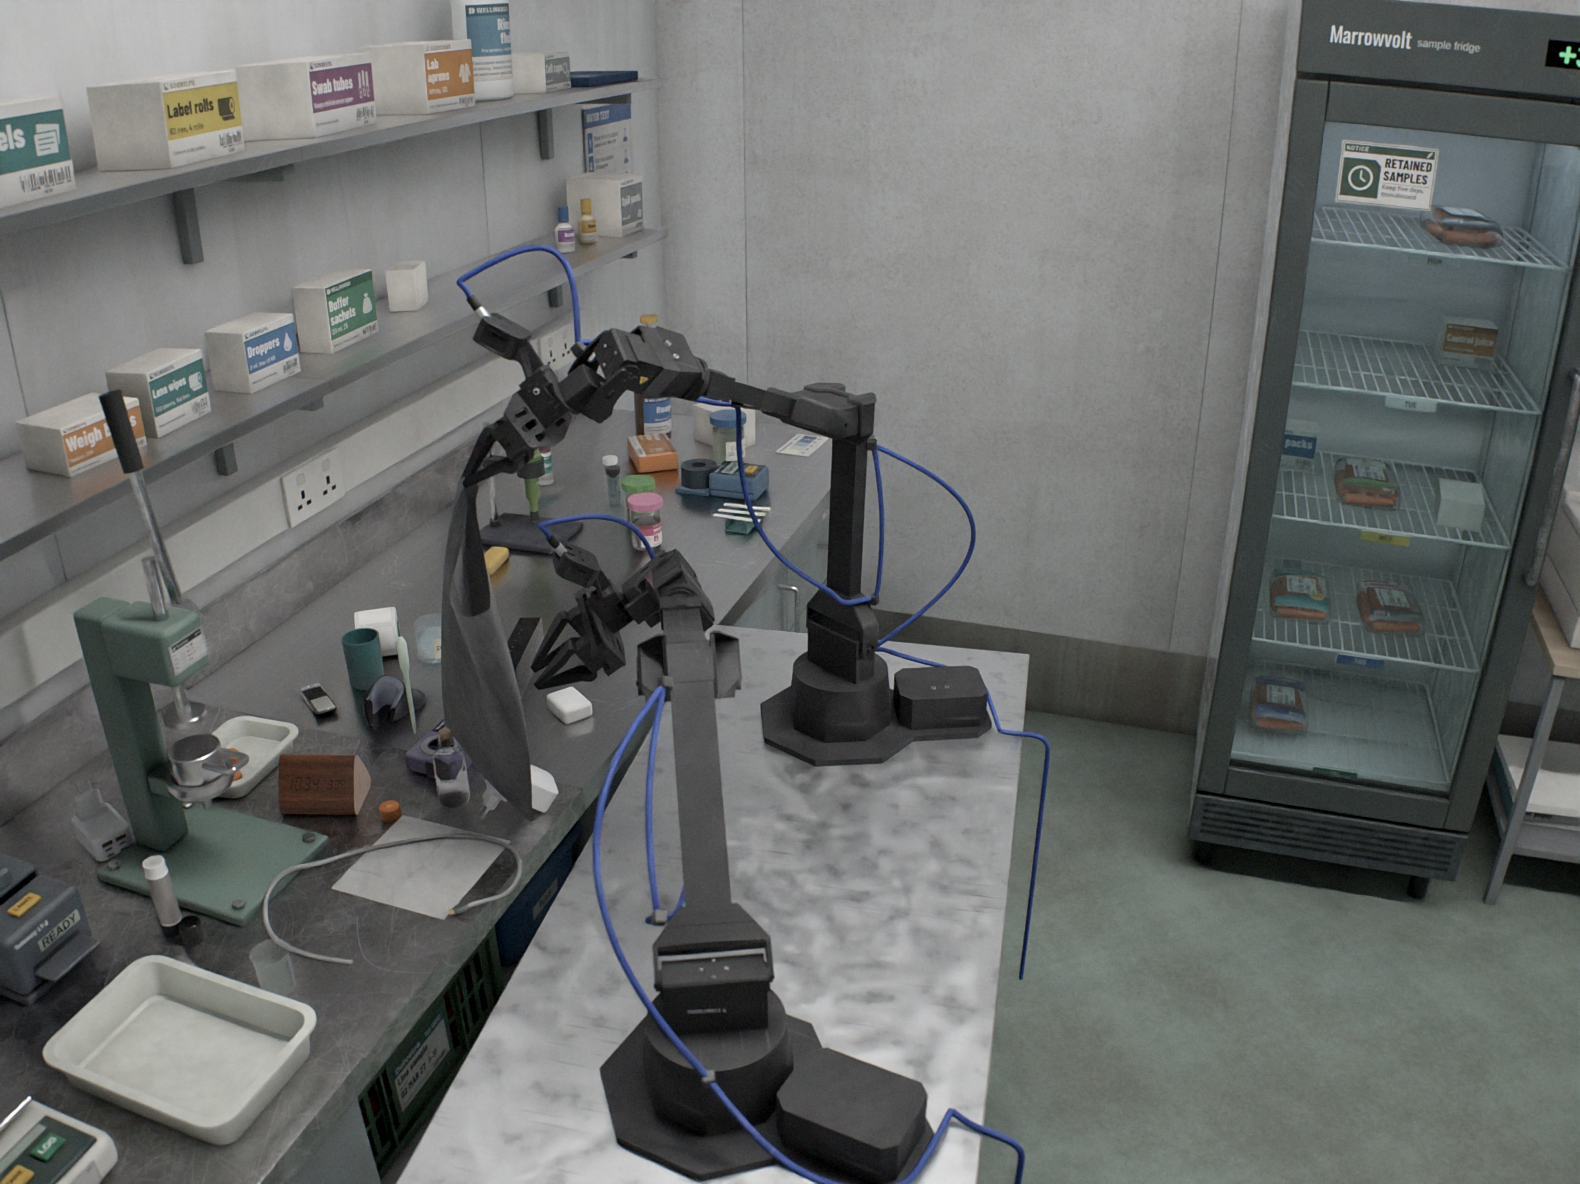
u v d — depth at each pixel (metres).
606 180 2.617
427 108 1.942
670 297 3.369
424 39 2.184
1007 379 3.170
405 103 1.953
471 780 1.644
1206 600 3.240
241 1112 1.085
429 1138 1.074
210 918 1.387
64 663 1.573
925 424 3.291
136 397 1.510
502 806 1.593
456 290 2.231
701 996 1.066
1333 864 2.892
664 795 1.551
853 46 2.941
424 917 1.400
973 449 3.278
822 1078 1.074
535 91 2.274
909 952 1.297
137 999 1.245
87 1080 1.105
